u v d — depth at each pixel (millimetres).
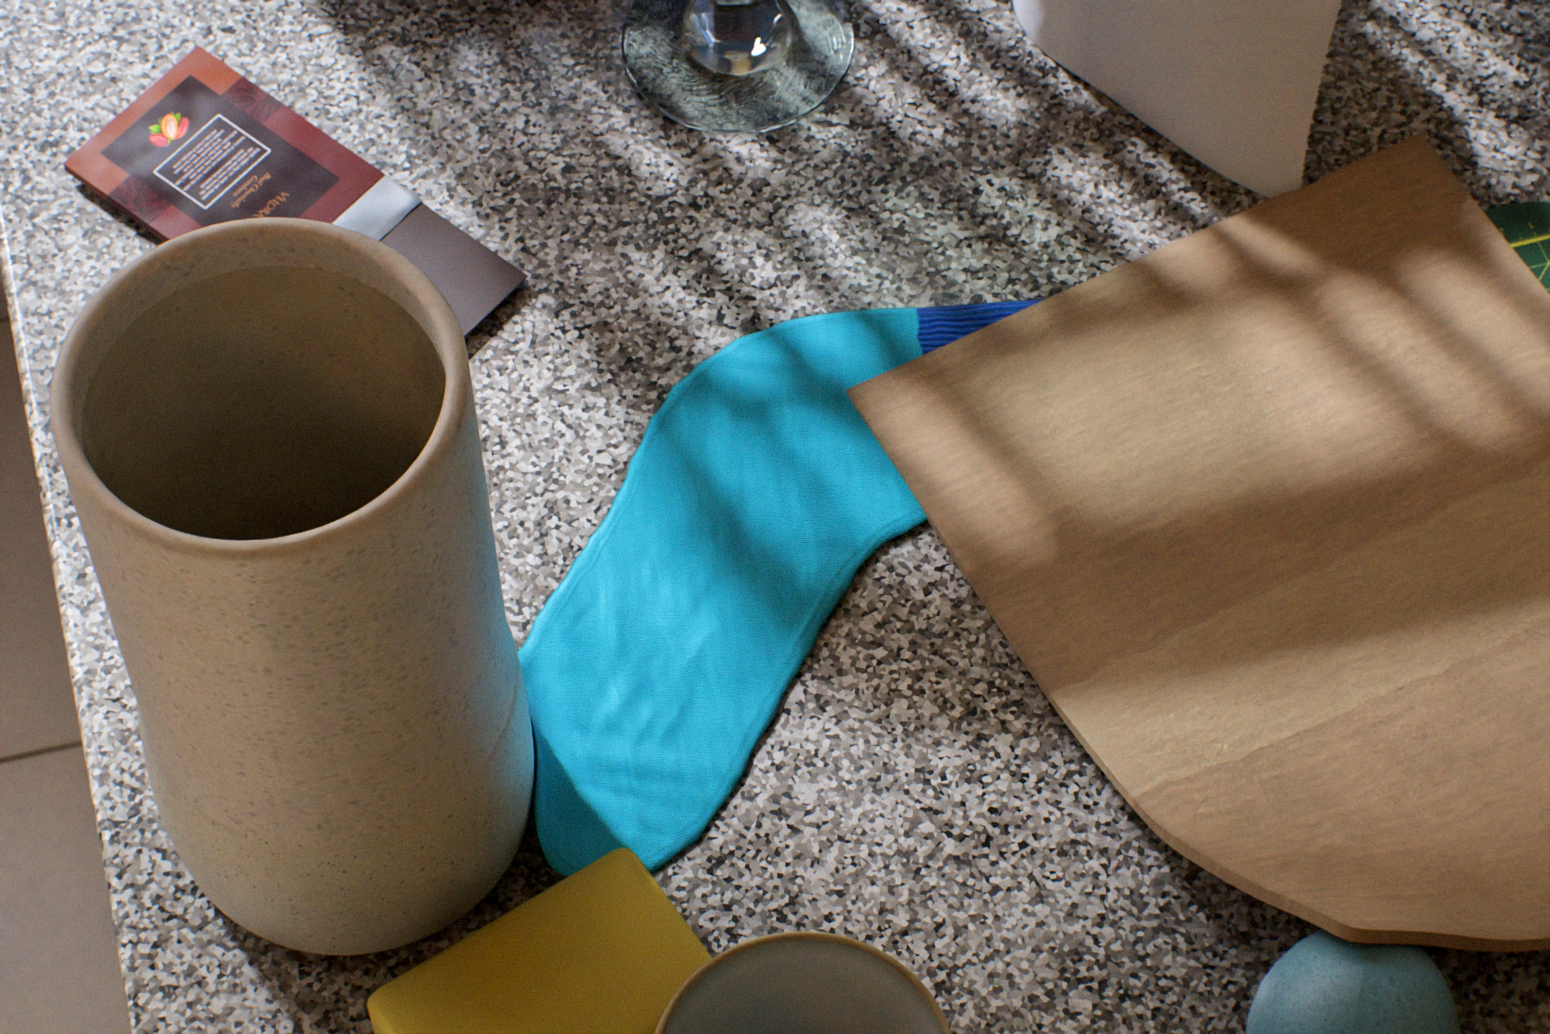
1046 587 1207
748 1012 1066
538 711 1188
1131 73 1296
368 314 1029
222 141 1305
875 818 1171
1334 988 1074
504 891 1161
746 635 1201
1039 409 1242
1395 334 1254
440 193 1301
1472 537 1212
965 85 1321
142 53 1336
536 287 1279
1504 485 1222
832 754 1183
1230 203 1292
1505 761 1171
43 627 2217
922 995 1029
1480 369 1246
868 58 1328
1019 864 1162
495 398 1256
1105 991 1139
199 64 1322
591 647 1201
